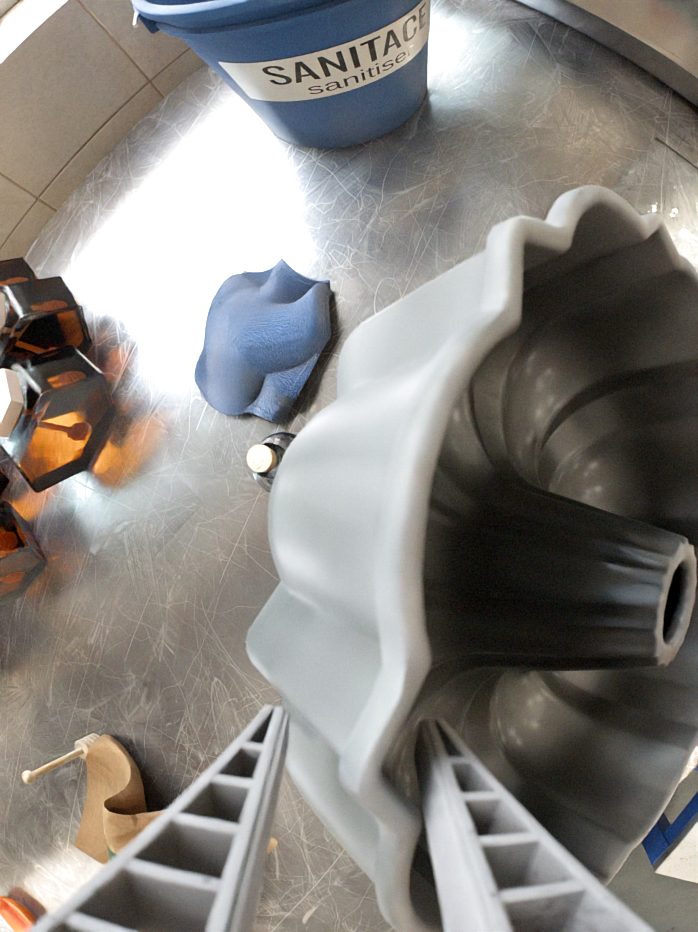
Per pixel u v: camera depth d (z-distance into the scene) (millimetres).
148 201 449
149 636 416
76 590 435
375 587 78
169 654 411
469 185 382
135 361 435
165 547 416
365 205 400
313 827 375
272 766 77
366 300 394
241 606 399
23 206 521
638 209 351
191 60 524
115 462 433
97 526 433
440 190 387
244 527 403
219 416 413
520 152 375
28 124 429
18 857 451
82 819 422
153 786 408
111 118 519
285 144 421
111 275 450
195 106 451
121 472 430
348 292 397
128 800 352
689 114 339
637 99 352
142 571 420
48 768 346
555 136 369
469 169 383
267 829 66
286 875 376
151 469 424
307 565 111
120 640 422
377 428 96
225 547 405
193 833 56
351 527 93
